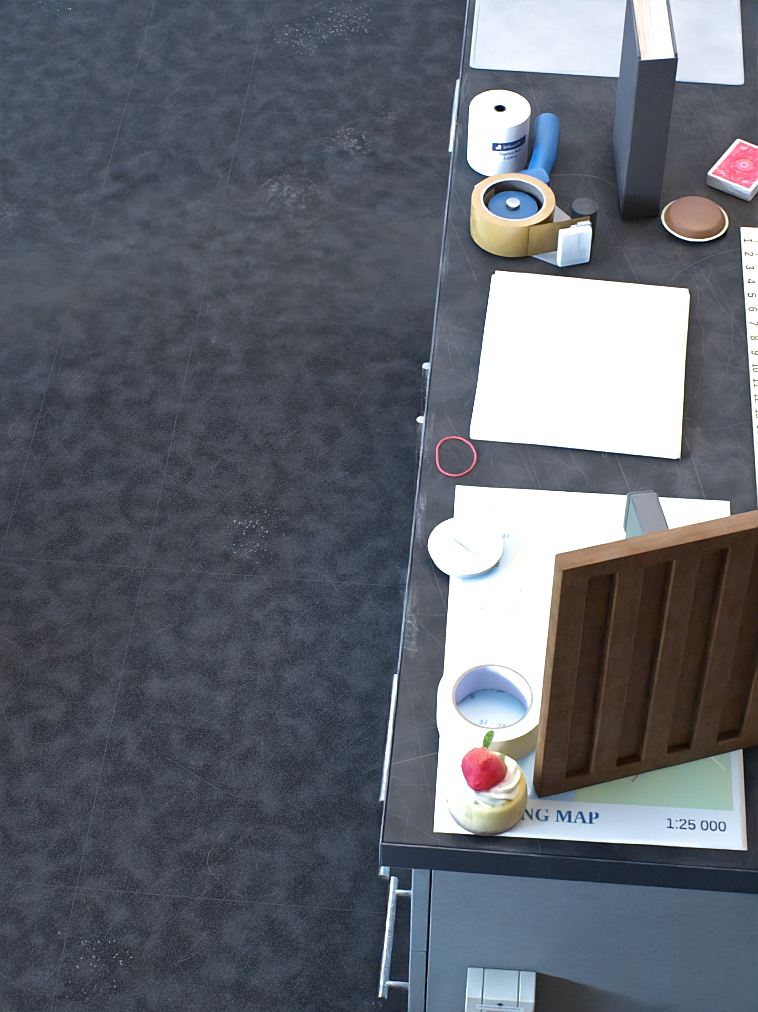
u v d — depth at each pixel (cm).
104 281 398.9
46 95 437.6
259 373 382.6
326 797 320.9
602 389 249.2
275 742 327.7
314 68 444.6
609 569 188.2
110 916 306.4
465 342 255.7
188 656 338.9
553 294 260.3
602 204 273.4
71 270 400.9
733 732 214.3
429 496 238.7
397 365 384.4
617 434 244.3
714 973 221.8
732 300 261.3
